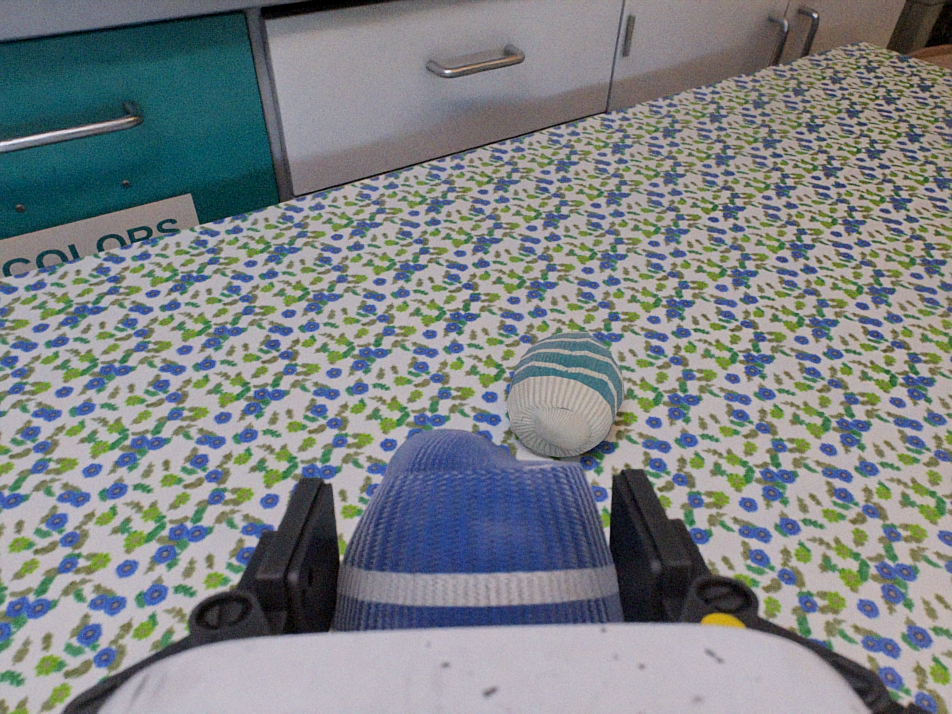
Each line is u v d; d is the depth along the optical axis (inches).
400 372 19.94
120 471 17.02
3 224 24.95
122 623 14.22
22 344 20.25
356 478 17.10
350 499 16.64
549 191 28.06
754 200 28.08
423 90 31.58
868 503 17.11
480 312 22.12
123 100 24.85
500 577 5.78
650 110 34.39
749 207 27.65
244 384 19.37
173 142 26.63
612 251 24.98
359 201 26.94
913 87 37.71
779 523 16.58
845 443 18.54
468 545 5.90
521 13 32.24
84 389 19.01
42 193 25.09
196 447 17.65
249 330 21.07
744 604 4.96
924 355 21.32
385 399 19.13
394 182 28.15
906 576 15.66
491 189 28.02
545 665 3.56
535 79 34.91
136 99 25.07
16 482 16.69
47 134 22.89
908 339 21.86
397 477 6.54
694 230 26.23
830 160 30.95
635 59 38.00
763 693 3.41
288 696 3.41
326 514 6.24
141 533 15.77
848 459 18.13
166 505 16.34
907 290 23.81
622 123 33.15
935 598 15.29
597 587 6.04
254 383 19.41
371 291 22.73
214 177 28.33
